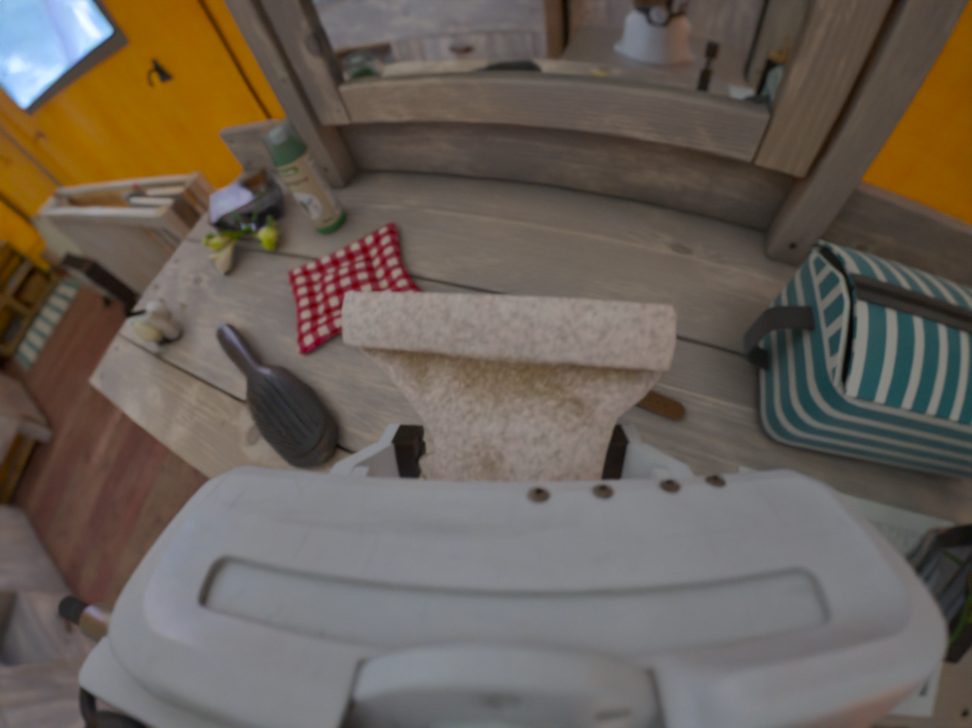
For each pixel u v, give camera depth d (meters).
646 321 0.111
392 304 0.135
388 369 0.148
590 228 0.389
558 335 0.119
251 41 0.307
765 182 0.300
